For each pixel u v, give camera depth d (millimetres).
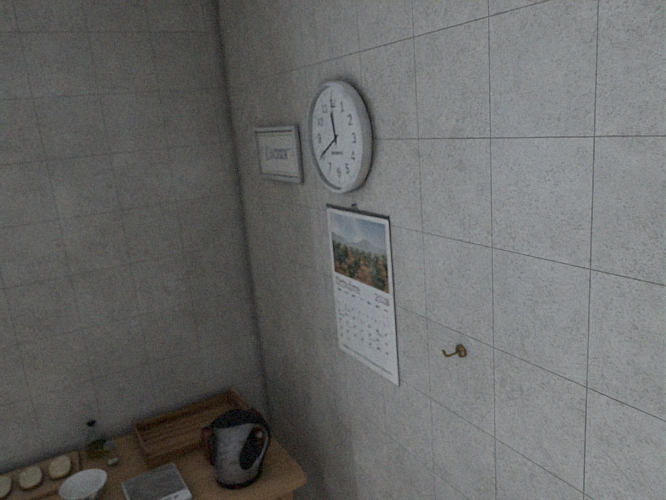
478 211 997
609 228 775
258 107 1799
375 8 1149
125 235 1925
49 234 1802
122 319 1968
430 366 1225
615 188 755
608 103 740
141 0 1826
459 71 971
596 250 800
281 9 1522
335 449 1788
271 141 1727
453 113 1005
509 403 1024
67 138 1782
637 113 708
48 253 1810
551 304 892
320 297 1663
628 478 827
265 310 2127
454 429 1192
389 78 1153
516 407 1009
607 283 794
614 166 750
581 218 811
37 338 1836
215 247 2102
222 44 1978
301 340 1863
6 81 1671
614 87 728
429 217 1126
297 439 2092
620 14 703
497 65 894
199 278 2090
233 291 2171
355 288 1451
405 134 1142
